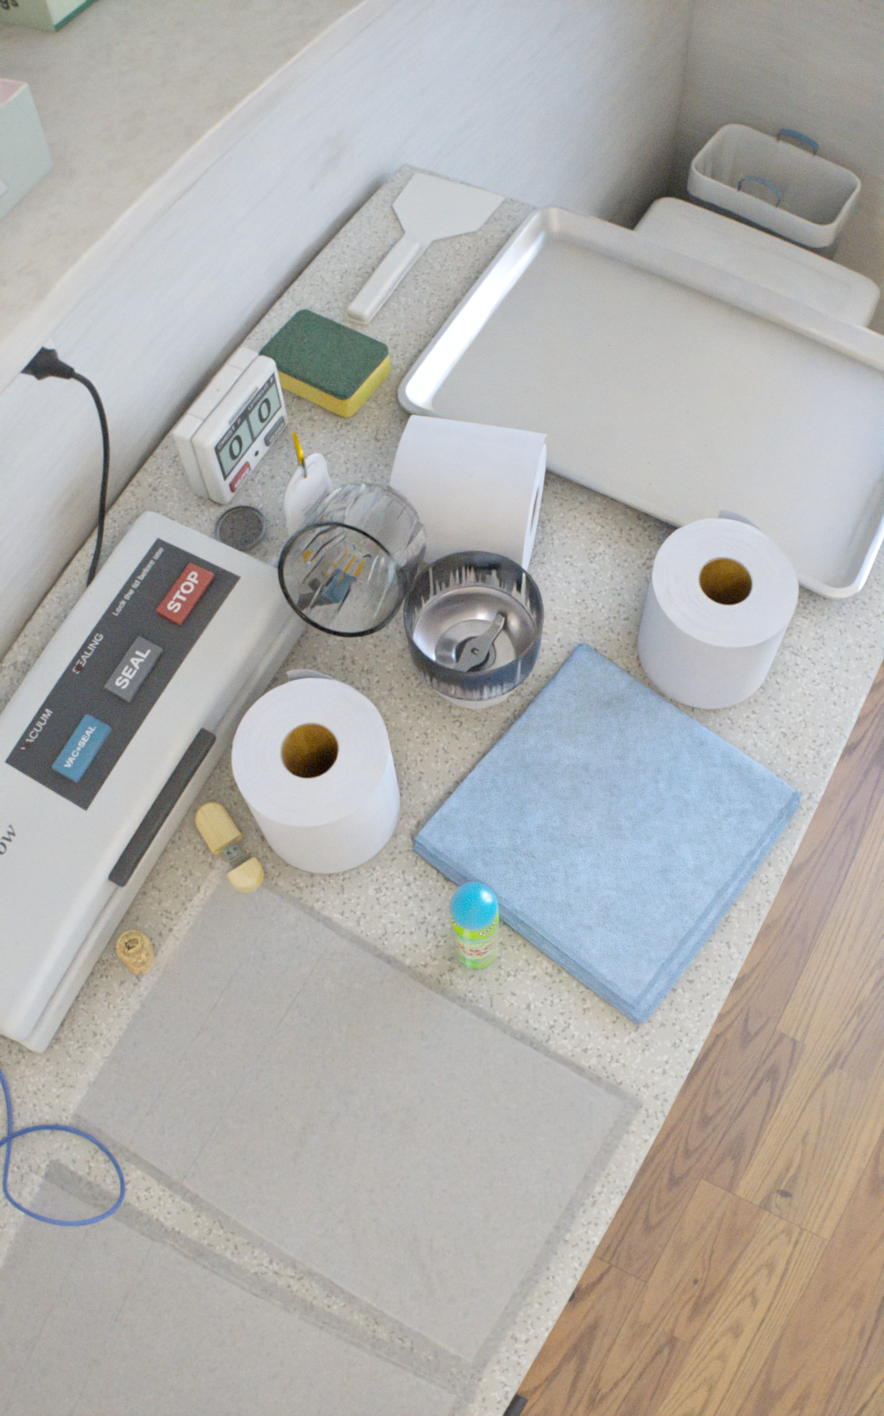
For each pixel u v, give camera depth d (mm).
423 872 877
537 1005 849
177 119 446
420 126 1122
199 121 445
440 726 911
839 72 1608
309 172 993
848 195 1781
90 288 435
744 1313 1630
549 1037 842
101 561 957
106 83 458
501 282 1037
